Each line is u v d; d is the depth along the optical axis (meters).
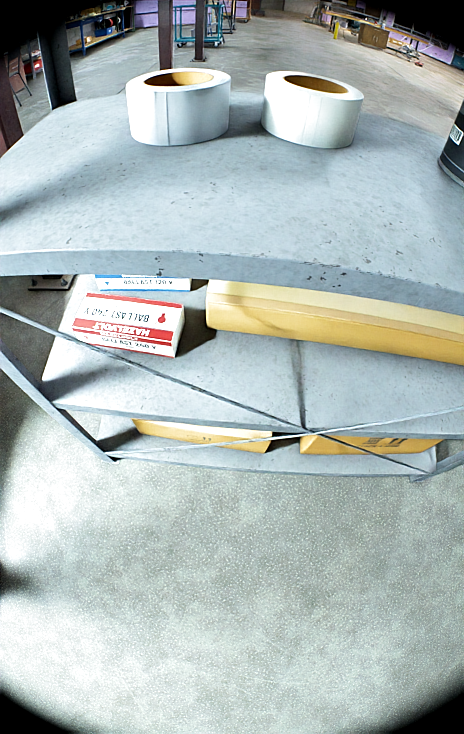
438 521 0.941
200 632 0.783
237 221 0.270
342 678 0.708
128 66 3.063
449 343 0.593
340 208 0.288
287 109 0.312
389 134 0.400
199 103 0.288
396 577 0.862
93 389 0.595
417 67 5.318
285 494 0.982
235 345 0.648
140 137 0.330
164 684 0.691
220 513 0.949
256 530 0.931
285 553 0.902
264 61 3.217
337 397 0.611
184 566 0.873
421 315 0.600
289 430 0.598
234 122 0.369
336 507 0.967
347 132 0.333
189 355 0.634
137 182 0.294
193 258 0.258
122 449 0.918
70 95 0.424
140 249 0.252
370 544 0.914
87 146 0.336
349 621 0.802
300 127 0.326
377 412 0.601
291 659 0.747
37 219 0.270
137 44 4.126
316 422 0.588
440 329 0.590
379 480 1.006
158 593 0.831
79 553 0.863
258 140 0.344
